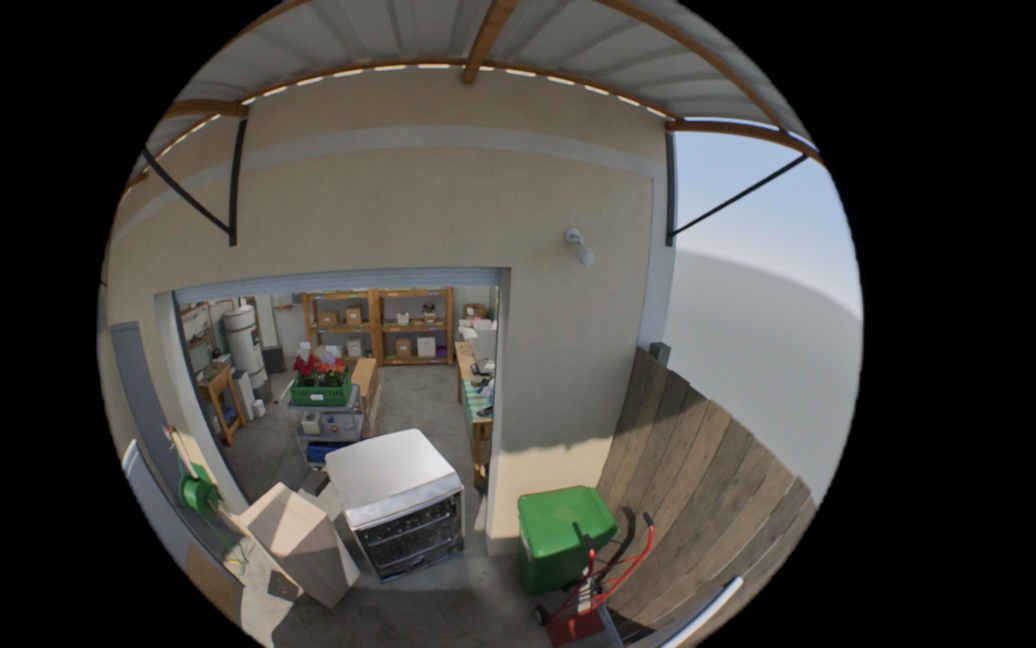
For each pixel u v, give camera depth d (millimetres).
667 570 961
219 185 924
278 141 935
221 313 3277
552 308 1382
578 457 1730
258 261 1096
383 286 1499
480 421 2479
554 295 1363
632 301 1438
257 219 1035
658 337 1540
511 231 1243
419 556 1750
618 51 600
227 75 416
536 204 1219
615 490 1625
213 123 774
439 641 1197
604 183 1225
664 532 1095
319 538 1331
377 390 3956
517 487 1733
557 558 1311
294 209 1061
